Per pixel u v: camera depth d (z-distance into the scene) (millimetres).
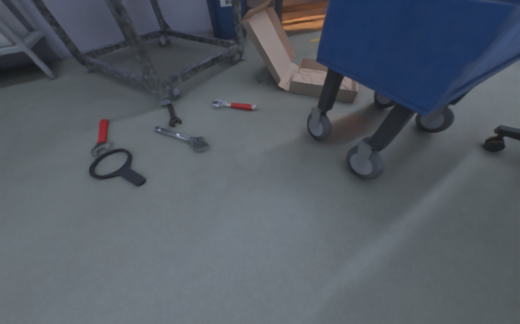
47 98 943
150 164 627
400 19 292
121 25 594
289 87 932
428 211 502
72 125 782
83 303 372
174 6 1472
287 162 628
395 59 322
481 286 384
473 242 445
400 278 398
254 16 874
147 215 502
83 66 1228
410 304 367
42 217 499
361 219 489
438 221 483
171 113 816
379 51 340
